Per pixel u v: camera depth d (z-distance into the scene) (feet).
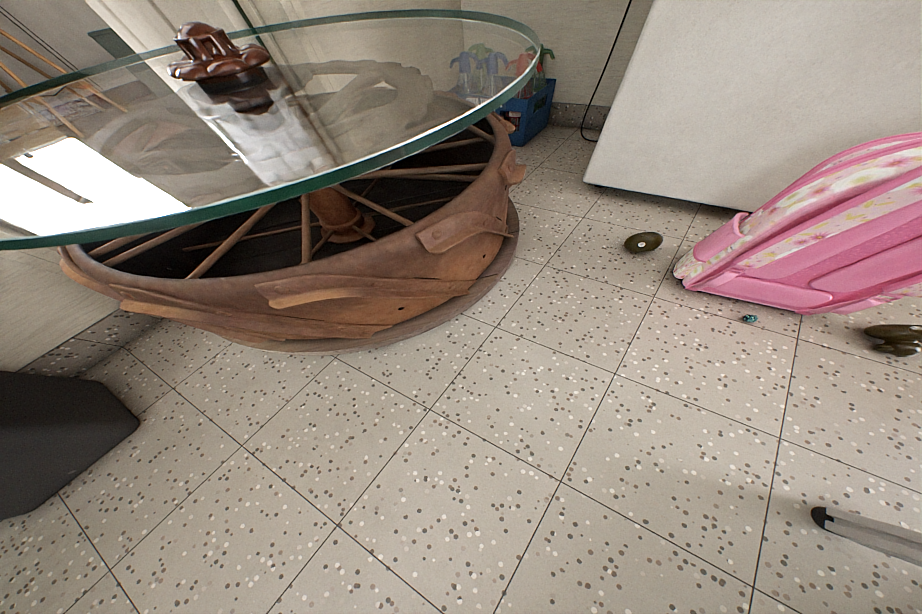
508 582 1.374
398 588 1.401
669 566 1.351
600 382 1.886
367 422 1.887
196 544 1.590
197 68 1.252
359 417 1.912
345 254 1.234
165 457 1.887
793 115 1.765
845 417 1.631
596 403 1.811
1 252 1.707
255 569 1.500
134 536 1.642
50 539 1.676
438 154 2.939
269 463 1.799
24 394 1.720
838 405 1.669
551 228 2.809
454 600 1.357
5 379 1.761
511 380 1.955
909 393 1.668
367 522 1.569
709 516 1.441
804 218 1.390
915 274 1.442
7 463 1.517
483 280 2.111
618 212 2.846
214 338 2.430
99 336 2.307
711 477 1.532
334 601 1.397
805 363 1.825
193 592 1.471
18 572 1.597
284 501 1.669
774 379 1.788
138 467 1.866
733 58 1.666
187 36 1.225
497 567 1.409
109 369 2.351
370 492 1.651
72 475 1.832
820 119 1.727
